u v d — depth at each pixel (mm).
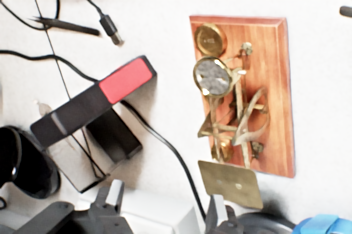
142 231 640
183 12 492
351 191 485
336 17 405
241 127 430
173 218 615
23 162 806
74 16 588
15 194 938
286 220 548
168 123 588
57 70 662
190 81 534
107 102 494
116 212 251
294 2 420
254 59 455
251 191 452
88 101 480
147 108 596
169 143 600
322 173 495
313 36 425
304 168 505
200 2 475
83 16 579
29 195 845
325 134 469
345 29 406
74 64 634
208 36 466
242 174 445
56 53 644
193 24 475
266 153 505
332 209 511
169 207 638
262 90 455
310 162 496
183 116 568
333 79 435
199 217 646
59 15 603
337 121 454
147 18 524
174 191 649
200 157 586
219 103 502
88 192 709
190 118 563
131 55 566
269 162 508
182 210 626
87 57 612
